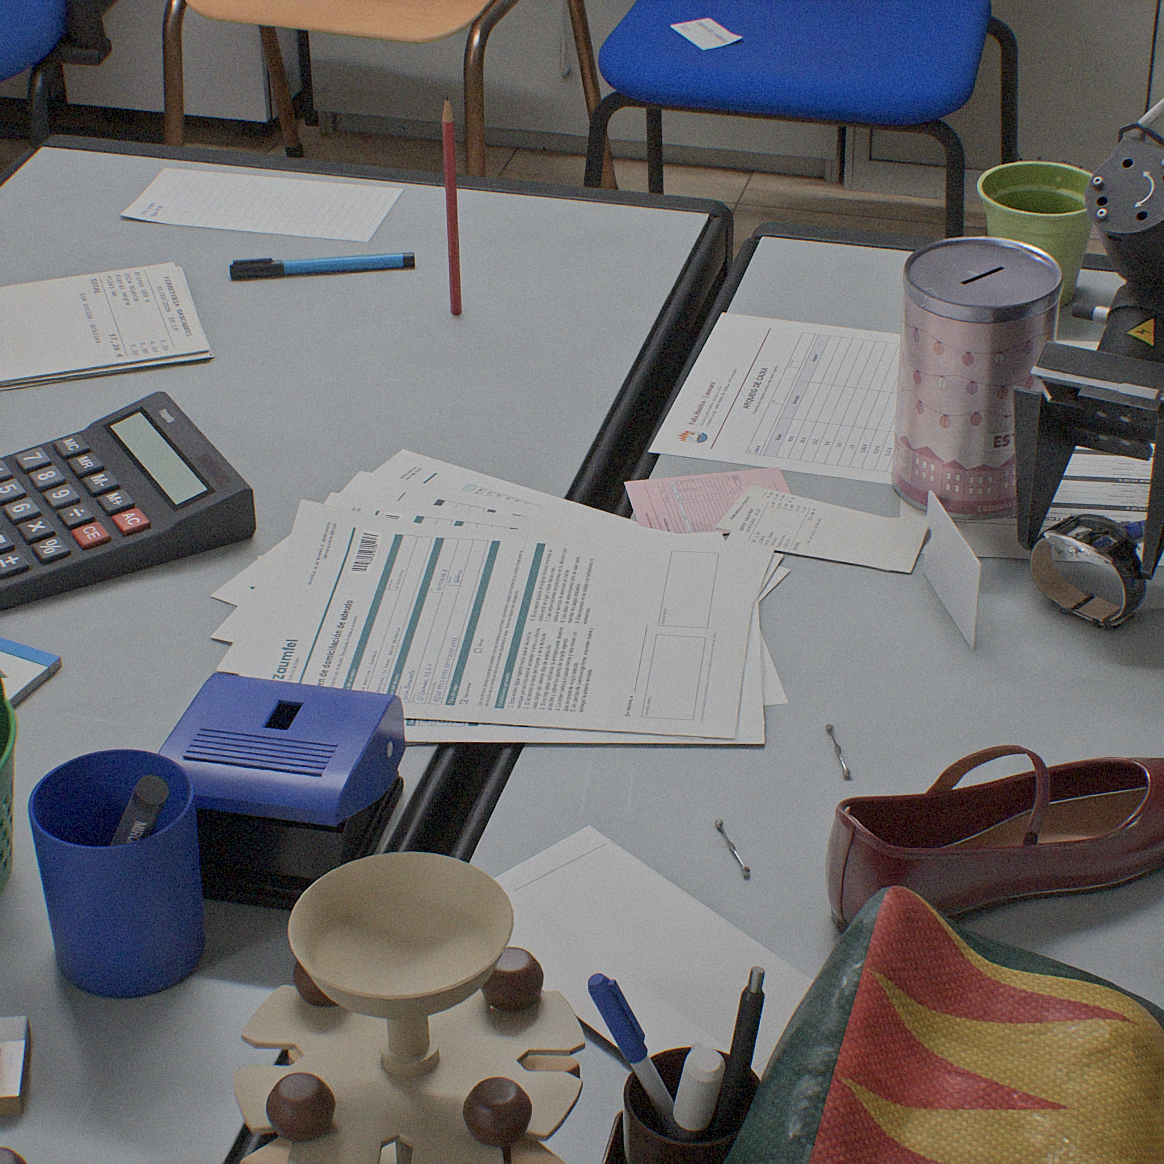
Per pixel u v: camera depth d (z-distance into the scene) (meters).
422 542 1.723
